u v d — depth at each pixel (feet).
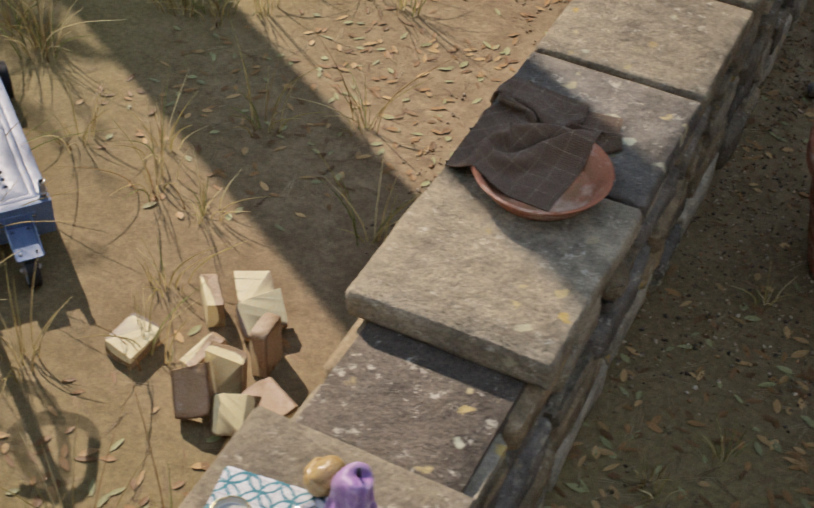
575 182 9.620
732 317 12.061
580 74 10.691
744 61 12.458
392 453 8.079
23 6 14.468
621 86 10.589
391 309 8.686
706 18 11.379
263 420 7.910
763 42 13.190
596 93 10.505
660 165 9.862
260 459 7.695
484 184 9.343
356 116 13.804
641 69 10.777
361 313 8.839
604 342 10.150
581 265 9.020
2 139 12.636
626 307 11.027
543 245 9.156
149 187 12.844
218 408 10.712
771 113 14.419
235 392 11.035
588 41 11.046
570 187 9.576
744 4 11.610
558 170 9.700
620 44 11.033
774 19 13.189
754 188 13.448
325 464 7.400
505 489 8.940
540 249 9.125
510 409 8.395
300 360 11.476
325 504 7.377
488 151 9.608
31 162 12.372
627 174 9.767
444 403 8.391
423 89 14.483
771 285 12.176
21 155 12.448
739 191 13.406
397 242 9.119
